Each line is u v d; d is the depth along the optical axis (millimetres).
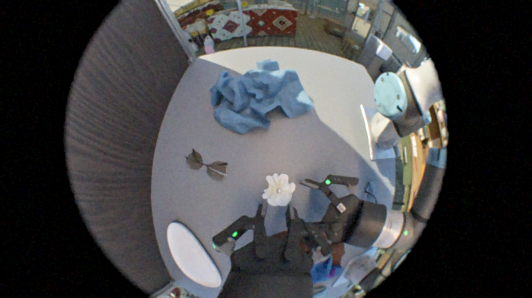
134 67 154
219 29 1711
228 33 1861
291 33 1713
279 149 253
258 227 101
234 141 271
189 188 248
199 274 136
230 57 383
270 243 82
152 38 166
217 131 285
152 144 286
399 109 73
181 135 298
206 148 275
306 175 228
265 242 79
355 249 120
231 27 1689
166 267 131
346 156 224
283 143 256
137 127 219
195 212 226
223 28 1703
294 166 238
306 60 335
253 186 235
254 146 262
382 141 183
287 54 353
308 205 206
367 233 52
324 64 323
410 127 73
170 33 230
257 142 264
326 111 266
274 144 258
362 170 204
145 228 166
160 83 286
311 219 193
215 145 274
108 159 106
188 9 2305
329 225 107
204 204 232
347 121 250
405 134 102
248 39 1950
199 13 1540
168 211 230
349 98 270
